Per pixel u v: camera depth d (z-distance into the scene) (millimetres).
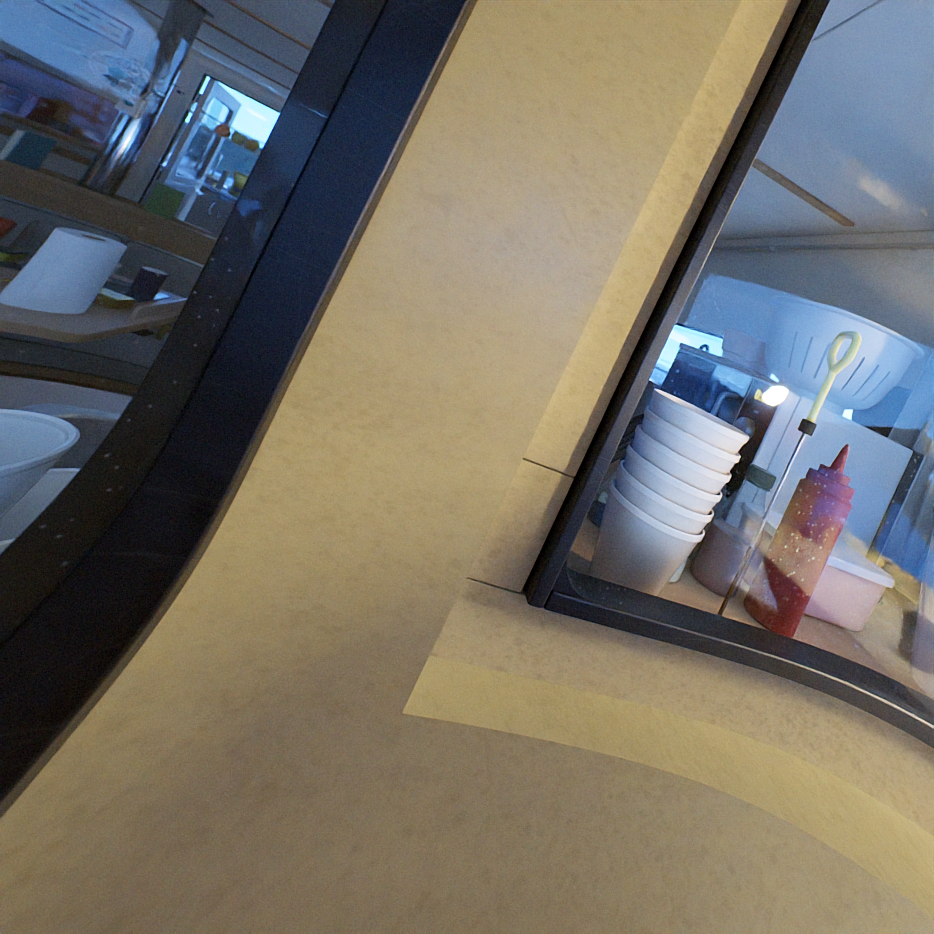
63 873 249
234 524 244
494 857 301
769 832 353
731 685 391
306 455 250
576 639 350
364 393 254
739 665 391
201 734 253
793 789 382
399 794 282
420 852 289
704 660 382
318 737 267
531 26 257
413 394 261
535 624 340
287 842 270
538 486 330
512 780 300
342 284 246
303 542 254
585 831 316
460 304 262
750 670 395
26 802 242
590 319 327
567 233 273
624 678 364
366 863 281
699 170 336
